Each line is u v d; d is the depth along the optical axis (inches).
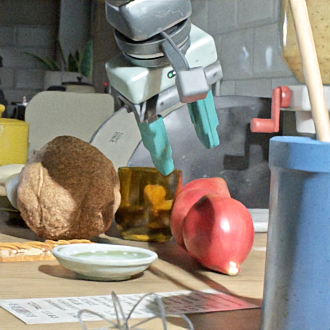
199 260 34.64
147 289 30.96
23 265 34.61
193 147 55.38
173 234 38.54
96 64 139.45
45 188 39.31
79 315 17.65
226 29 79.76
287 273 21.25
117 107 123.29
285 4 49.77
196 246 34.36
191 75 29.90
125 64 32.93
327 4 48.12
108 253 34.55
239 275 34.23
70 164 39.46
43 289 30.21
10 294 29.14
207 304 28.56
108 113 106.14
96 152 40.61
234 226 34.00
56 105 105.10
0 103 124.42
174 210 38.46
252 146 56.01
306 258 20.82
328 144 20.41
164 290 30.88
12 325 24.97
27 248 35.57
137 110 32.86
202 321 26.36
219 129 55.60
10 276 32.24
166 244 41.72
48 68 177.22
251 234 34.43
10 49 181.39
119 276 32.07
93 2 179.02
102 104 105.97
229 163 55.81
